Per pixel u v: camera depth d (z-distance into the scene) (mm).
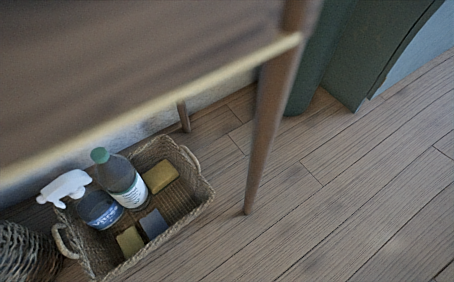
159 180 765
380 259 707
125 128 812
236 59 212
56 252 667
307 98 891
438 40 838
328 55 735
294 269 692
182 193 787
